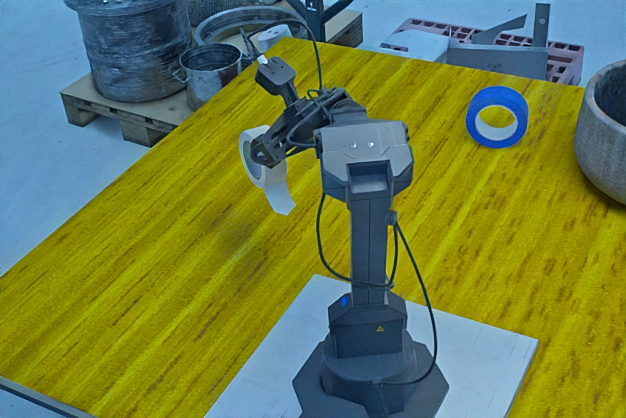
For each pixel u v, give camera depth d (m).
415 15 4.327
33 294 1.458
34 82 4.025
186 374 1.289
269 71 1.272
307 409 1.131
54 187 3.312
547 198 1.574
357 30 4.047
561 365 1.253
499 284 1.399
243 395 1.228
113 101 3.521
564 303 1.354
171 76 3.479
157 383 1.278
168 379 1.283
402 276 1.431
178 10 3.395
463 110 1.842
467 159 1.693
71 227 1.603
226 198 1.643
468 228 1.520
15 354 1.347
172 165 1.748
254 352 1.294
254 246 1.521
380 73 1.999
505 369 1.233
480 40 3.386
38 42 4.375
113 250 1.539
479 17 4.258
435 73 1.981
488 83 1.927
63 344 1.357
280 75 1.273
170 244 1.542
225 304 1.406
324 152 0.912
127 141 3.546
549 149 1.701
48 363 1.326
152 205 1.641
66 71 4.094
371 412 1.156
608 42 3.954
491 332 1.293
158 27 3.341
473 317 1.343
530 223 1.520
